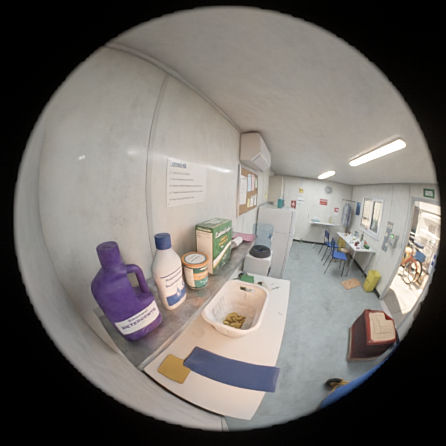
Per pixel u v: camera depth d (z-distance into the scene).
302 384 0.395
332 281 2.104
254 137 1.104
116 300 0.183
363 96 0.198
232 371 0.354
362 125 0.434
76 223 0.200
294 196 4.296
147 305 0.260
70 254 0.176
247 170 1.438
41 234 0.080
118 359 0.158
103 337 0.198
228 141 0.959
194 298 0.443
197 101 0.544
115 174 0.302
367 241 2.153
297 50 0.148
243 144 1.162
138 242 0.418
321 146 1.132
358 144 0.717
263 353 0.464
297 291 2.037
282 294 0.978
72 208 0.185
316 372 0.483
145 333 0.235
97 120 0.181
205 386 0.255
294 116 0.709
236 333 0.537
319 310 1.466
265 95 0.537
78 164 0.178
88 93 0.098
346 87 0.222
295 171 3.207
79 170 0.186
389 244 1.170
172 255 0.370
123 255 0.358
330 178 3.113
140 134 0.342
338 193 3.555
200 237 0.591
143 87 0.258
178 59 0.245
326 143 1.008
